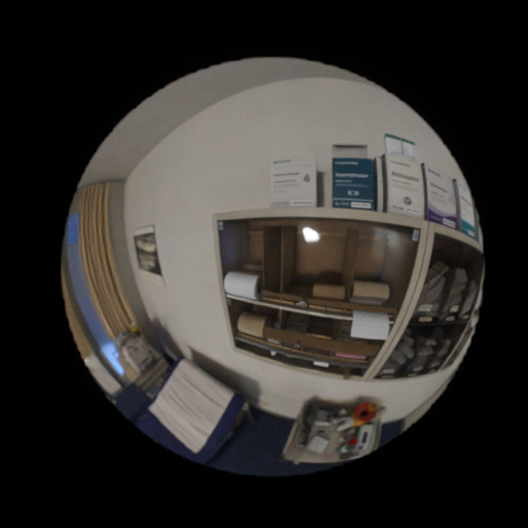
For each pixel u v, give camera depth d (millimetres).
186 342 1080
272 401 903
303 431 445
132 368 740
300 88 255
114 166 509
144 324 1345
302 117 314
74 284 463
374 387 511
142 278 1103
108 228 792
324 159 347
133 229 940
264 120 356
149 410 438
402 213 202
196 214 585
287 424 894
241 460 426
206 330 843
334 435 439
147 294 1159
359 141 286
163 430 323
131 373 682
